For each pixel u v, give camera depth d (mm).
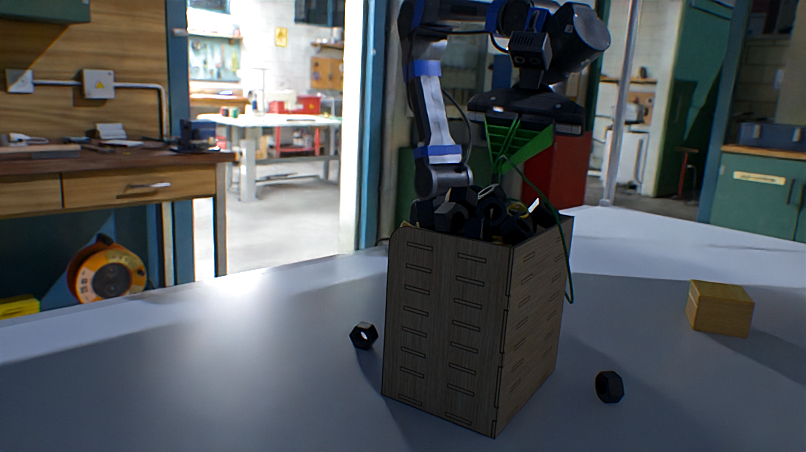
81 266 2213
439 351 512
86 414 500
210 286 816
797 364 671
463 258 483
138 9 2443
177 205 2841
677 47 6601
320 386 566
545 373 596
